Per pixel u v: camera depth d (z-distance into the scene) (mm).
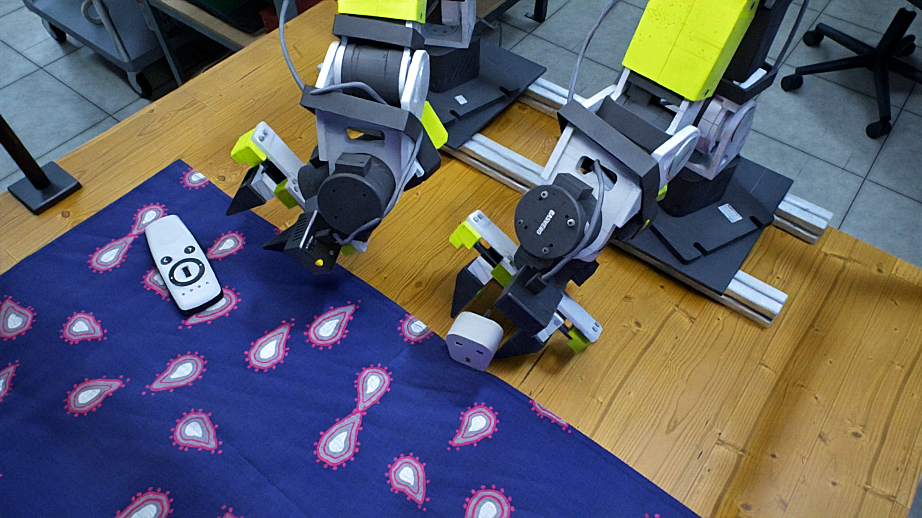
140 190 773
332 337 652
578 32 2306
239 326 658
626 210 483
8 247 719
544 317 500
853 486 566
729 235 682
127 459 573
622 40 2279
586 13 2382
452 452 580
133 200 763
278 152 592
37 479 561
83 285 687
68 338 648
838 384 626
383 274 702
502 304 504
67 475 564
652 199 499
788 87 2091
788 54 2238
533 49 2241
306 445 582
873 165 1903
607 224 497
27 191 755
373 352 641
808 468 575
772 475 571
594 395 616
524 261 567
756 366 637
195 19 1565
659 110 497
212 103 875
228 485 560
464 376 614
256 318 664
